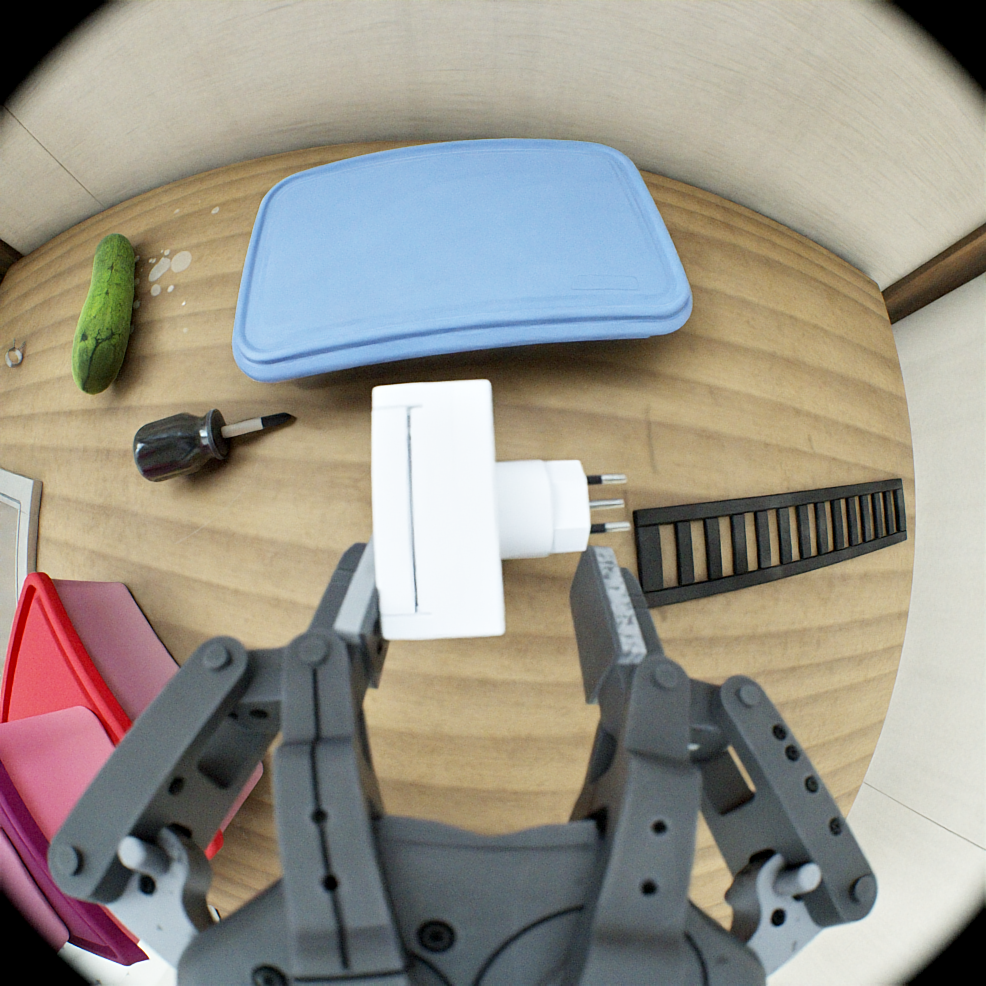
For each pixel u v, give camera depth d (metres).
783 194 0.197
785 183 0.186
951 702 0.153
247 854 0.154
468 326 0.142
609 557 0.095
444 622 0.077
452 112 0.193
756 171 0.187
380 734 0.171
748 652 0.184
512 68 0.151
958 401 0.189
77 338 0.136
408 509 0.079
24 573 0.151
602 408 0.193
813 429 0.199
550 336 0.150
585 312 0.144
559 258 0.147
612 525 0.100
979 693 0.125
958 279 0.151
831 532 0.193
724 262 0.208
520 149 0.156
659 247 0.153
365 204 0.147
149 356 0.184
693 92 0.140
